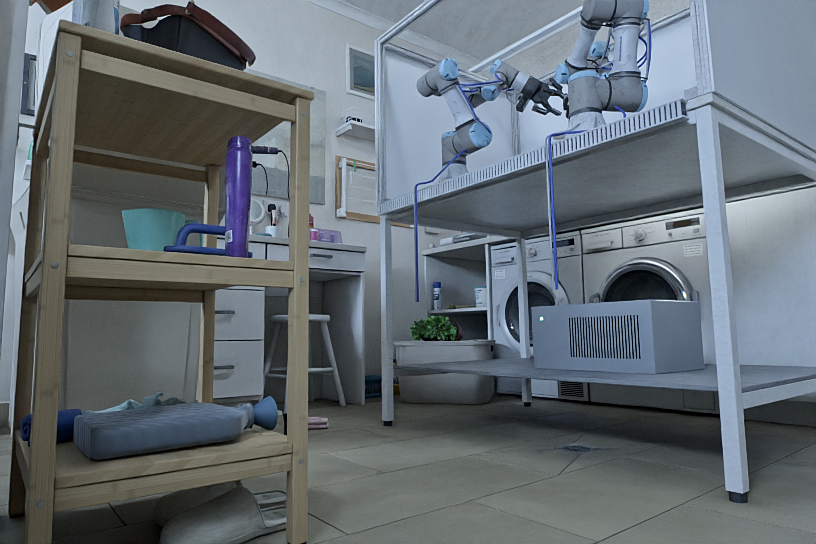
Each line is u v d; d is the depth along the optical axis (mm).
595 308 1639
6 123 1049
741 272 2051
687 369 1586
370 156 3402
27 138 2278
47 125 977
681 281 2226
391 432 1931
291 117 976
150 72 831
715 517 997
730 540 886
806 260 1886
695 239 2228
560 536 922
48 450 695
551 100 2591
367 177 3298
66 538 935
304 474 913
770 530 925
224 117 1072
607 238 2544
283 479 1318
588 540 901
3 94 1050
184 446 853
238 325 2327
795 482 1208
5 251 1027
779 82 1418
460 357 2669
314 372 2804
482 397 2659
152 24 1535
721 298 1127
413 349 2731
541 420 2141
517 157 1563
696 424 1983
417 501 1131
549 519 1008
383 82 2239
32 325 1097
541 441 1730
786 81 1455
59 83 747
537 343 1807
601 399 2521
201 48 1039
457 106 1848
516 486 1229
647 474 1309
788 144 1433
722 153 1503
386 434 1894
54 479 701
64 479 705
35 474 684
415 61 2400
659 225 2348
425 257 3574
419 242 3578
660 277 2303
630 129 1278
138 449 807
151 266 803
